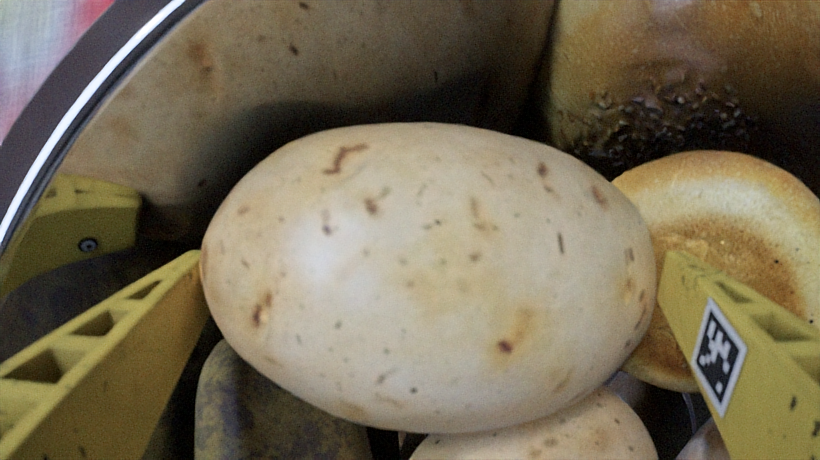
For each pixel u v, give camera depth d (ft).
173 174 0.367
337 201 0.288
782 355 0.230
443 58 0.438
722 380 0.273
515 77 0.472
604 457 0.381
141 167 0.341
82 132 0.286
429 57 0.433
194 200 0.396
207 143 0.375
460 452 0.409
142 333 0.281
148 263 0.387
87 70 0.284
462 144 0.325
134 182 0.343
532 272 0.294
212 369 0.408
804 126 0.441
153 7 0.286
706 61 0.438
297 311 0.283
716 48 0.425
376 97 0.445
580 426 0.396
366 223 0.283
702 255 0.431
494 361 0.293
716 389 0.279
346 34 0.380
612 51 0.450
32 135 0.281
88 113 0.284
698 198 0.414
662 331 0.478
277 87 0.384
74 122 0.282
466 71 0.457
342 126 0.451
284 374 0.305
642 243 0.361
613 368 0.355
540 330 0.296
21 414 0.214
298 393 0.318
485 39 0.432
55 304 0.324
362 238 0.281
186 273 0.338
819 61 0.391
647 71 0.462
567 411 0.406
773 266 0.395
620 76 0.471
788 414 0.213
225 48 0.328
